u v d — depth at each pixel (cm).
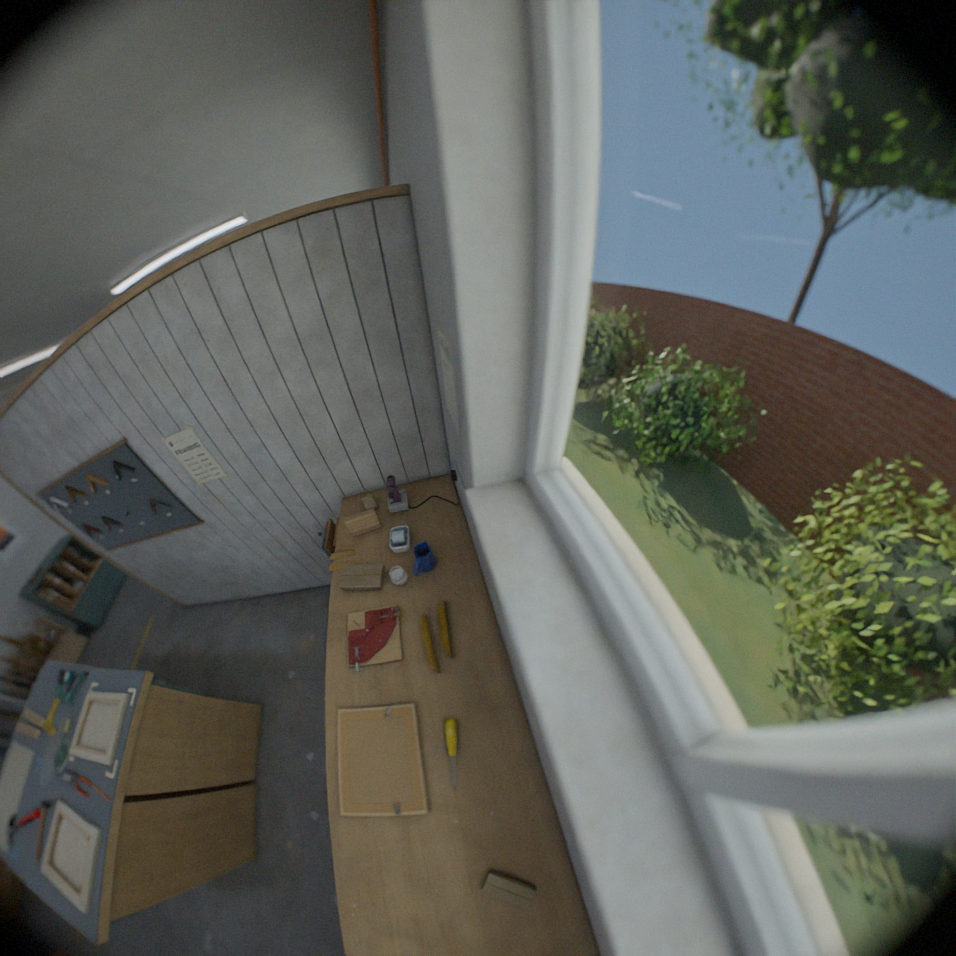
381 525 113.1
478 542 86.0
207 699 87.7
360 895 25.2
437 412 108.3
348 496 129.5
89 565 156.1
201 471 95.9
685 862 11.8
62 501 71.0
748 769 11.2
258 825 69.9
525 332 41.8
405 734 55.5
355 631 77.9
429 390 100.4
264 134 47.4
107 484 77.4
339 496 128.7
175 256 113.8
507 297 36.9
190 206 70.1
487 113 16.7
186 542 123.4
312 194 118.0
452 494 122.7
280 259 55.0
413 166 37.6
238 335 66.1
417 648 74.5
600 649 36.3
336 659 72.5
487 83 13.7
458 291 35.0
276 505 122.5
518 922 20.3
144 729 50.7
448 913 22.9
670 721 22.9
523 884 26.6
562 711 30.7
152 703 59.6
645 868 12.9
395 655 72.2
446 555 98.9
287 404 89.0
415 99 20.4
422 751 52.9
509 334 41.7
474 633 76.6
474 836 36.6
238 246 47.9
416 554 94.2
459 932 19.4
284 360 77.4
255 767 92.9
